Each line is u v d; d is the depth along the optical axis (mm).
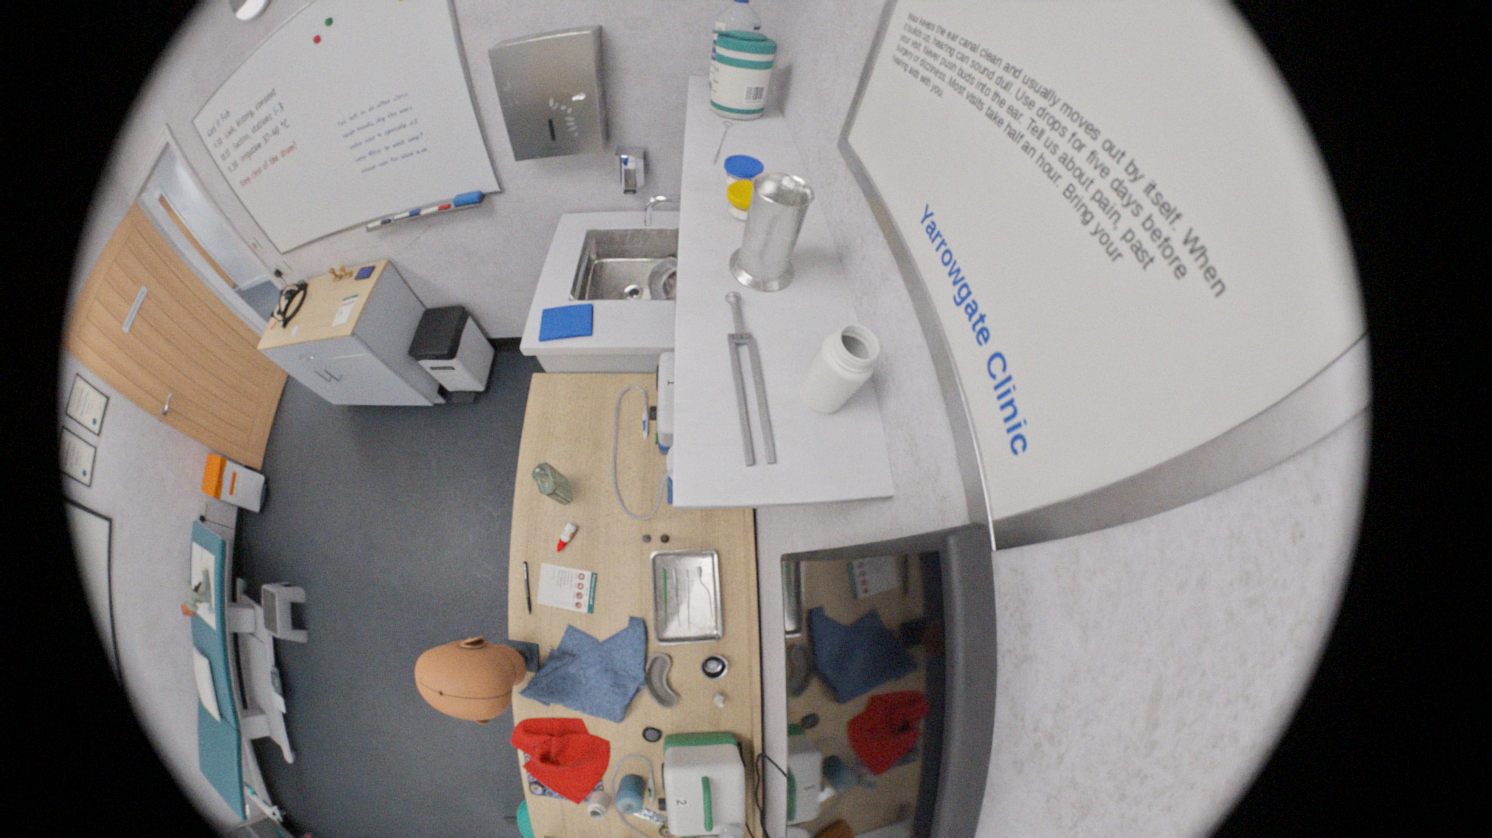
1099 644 87
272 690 634
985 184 167
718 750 572
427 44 450
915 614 154
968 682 111
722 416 321
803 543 547
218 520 834
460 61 536
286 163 514
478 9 424
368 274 1064
